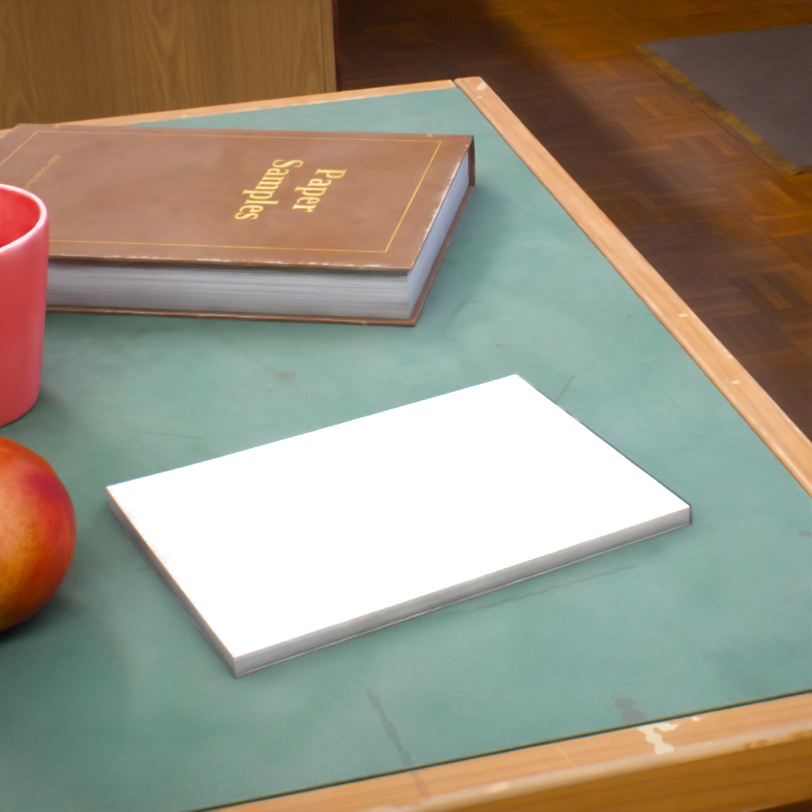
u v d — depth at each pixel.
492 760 0.676
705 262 2.994
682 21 4.228
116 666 0.736
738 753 0.683
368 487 0.838
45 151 1.181
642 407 0.919
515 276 1.067
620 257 1.086
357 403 0.931
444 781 0.666
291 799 0.660
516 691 0.713
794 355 2.683
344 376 0.959
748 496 0.839
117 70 2.639
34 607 0.748
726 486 0.847
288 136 1.193
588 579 0.782
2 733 0.699
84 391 0.952
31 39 2.593
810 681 0.713
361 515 0.816
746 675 0.718
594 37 4.135
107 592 0.784
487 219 1.147
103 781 0.672
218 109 1.352
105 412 0.931
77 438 0.907
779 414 0.907
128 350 0.994
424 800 0.657
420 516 0.814
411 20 4.300
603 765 0.672
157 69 2.653
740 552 0.797
